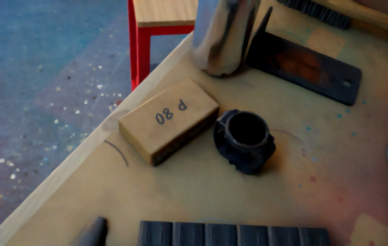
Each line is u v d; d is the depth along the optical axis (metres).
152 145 0.413
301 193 0.433
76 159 0.425
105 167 0.423
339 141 0.480
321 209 0.425
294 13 0.611
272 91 0.514
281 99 0.508
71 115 1.470
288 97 0.511
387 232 0.419
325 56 0.557
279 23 0.593
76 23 1.750
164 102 0.447
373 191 0.445
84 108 1.495
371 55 0.577
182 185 0.422
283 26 0.591
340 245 0.404
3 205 1.247
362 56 0.573
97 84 1.568
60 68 1.593
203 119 0.444
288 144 0.469
